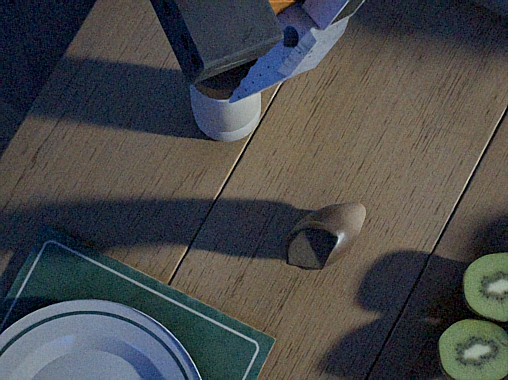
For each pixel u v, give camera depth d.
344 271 0.590
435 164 0.602
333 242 0.467
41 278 0.584
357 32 0.618
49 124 0.607
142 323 0.561
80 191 0.599
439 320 0.584
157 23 0.619
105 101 0.610
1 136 0.907
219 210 0.597
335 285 0.588
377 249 0.592
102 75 0.613
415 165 0.602
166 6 0.336
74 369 0.568
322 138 0.605
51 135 0.606
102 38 0.617
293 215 0.596
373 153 0.603
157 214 0.596
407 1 0.622
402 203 0.598
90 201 0.598
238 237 0.594
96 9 0.621
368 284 0.588
